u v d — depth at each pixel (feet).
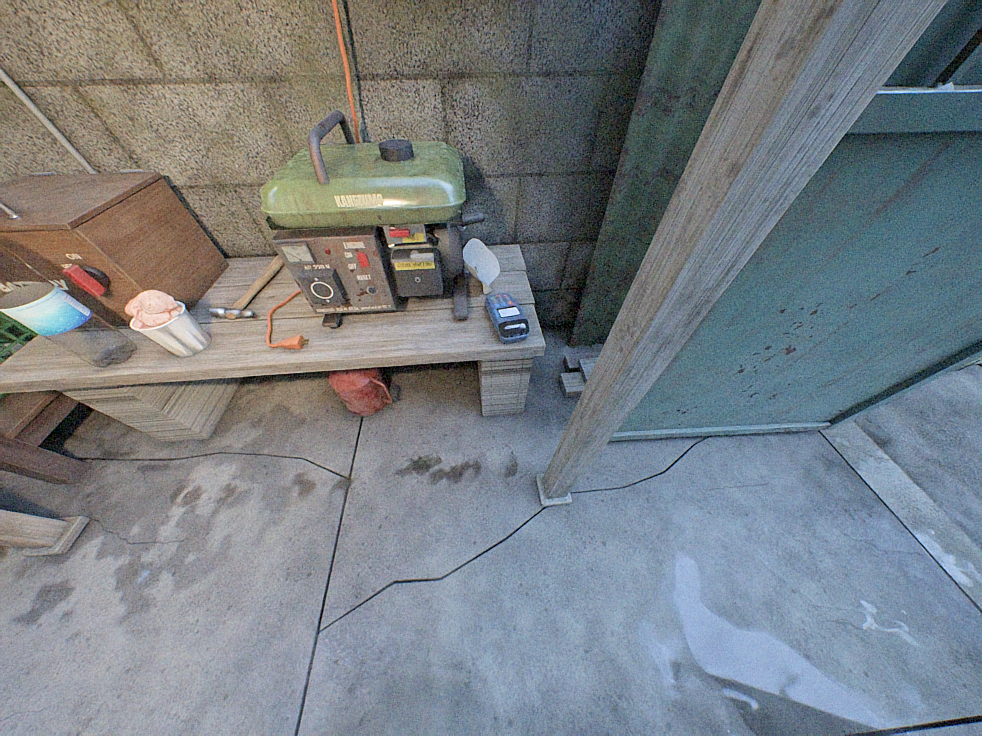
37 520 2.456
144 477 3.009
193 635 2.238
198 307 2.617
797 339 2.006
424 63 2.160
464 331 2.402
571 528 2.692
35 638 2.232
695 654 2.159
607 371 1.342
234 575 2.478
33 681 2.087
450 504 2.829
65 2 1.819
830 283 1.636
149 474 3.029
